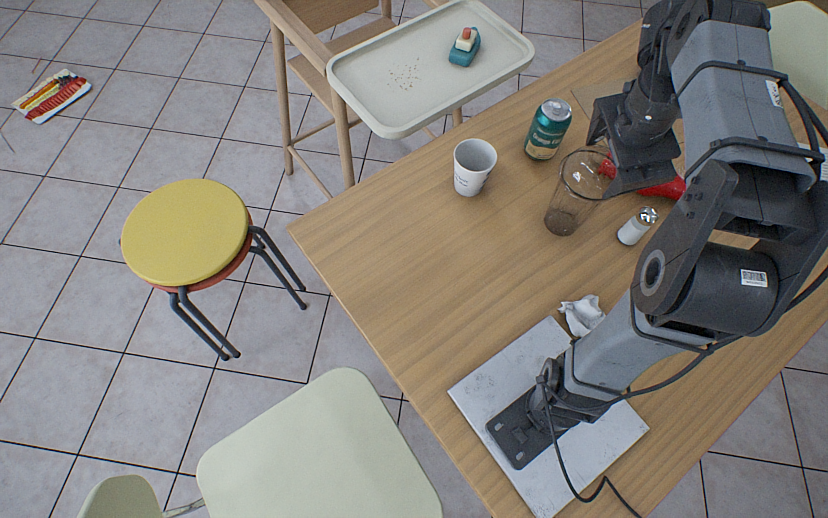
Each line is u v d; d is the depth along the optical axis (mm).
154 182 1725
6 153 1771
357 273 759
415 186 844
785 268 303
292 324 1479
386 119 899
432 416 657
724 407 673
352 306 732
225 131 1848
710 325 325
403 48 996
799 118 947
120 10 2181
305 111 1911
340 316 1495
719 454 1328
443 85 946
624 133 554
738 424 1367
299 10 1152
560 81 982
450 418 656
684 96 375
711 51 361
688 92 369
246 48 2079
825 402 1403
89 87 1923
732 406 674
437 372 686
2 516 1214
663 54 461
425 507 855
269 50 2076
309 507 850
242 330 1466
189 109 1899
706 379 691
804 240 291
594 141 678
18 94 1915
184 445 1305
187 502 1239
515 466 611
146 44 2076
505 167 870
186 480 1264
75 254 1578
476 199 834
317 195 1714
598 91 968
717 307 310
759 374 697
